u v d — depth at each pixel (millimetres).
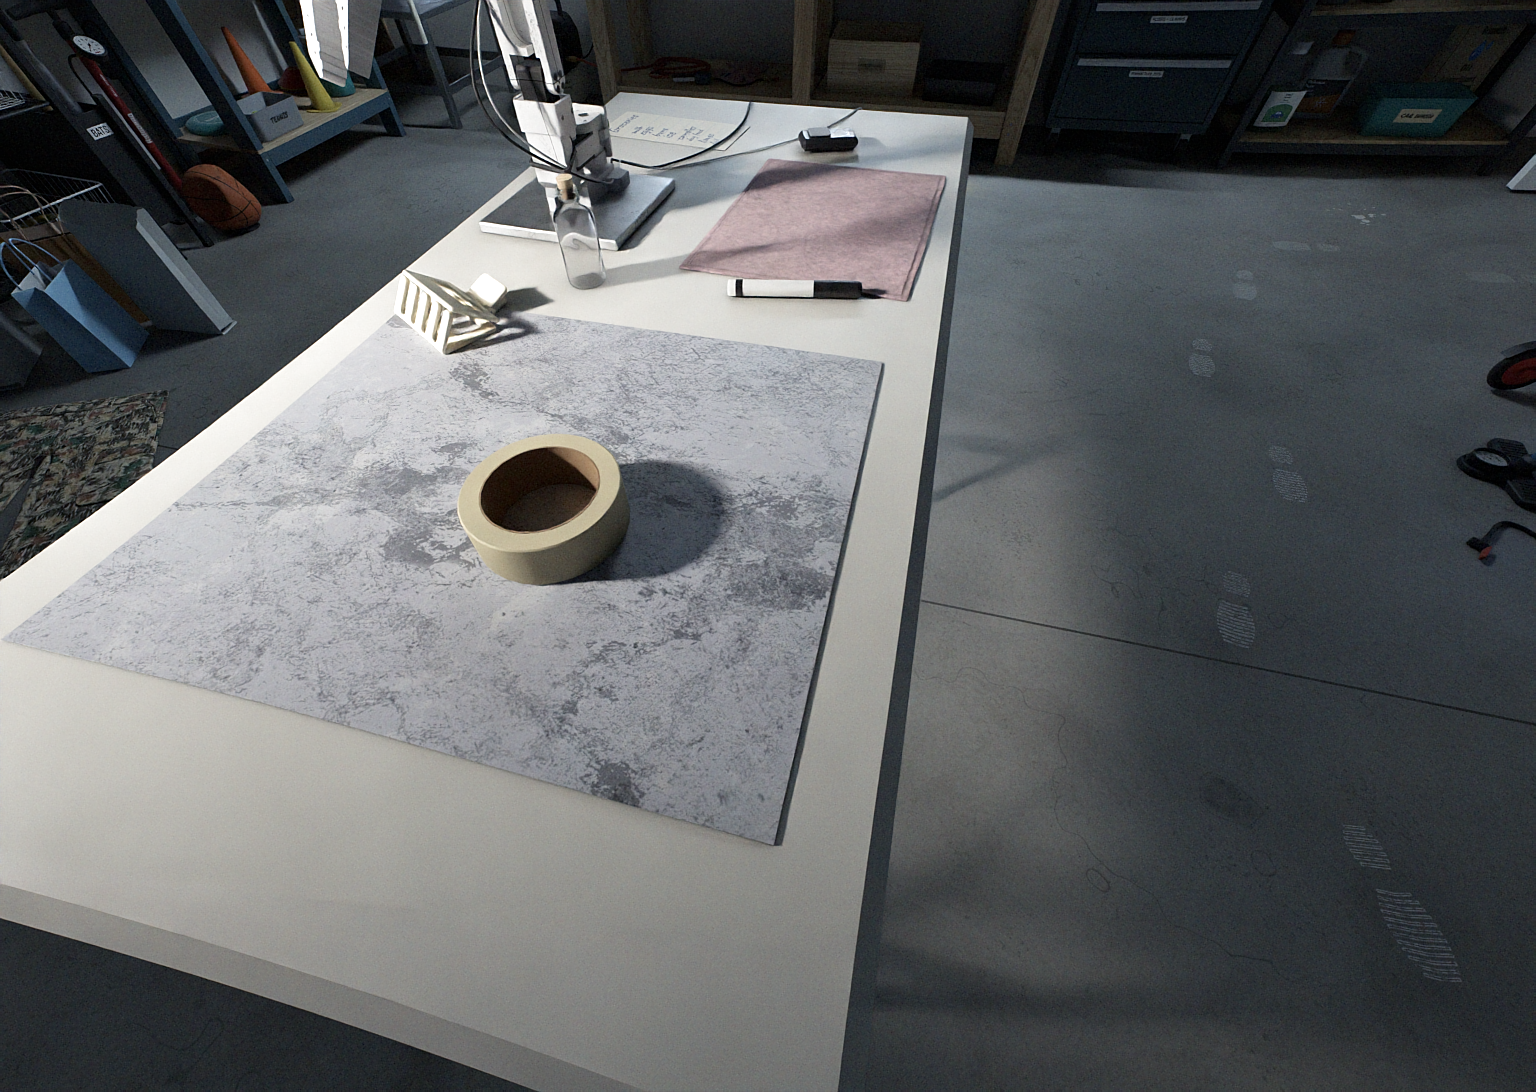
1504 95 2885
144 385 1962
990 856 1089
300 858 307
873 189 786
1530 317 2086
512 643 380
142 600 403
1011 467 1696
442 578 411
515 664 371
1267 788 1158
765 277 650
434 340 575
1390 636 1357
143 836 315
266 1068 929
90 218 1944
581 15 3458
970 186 2845
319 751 340
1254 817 1127
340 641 382
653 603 397
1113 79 2747
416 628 387
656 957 279
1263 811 1133
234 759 338
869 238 704
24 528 1586
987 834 1111
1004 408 1853
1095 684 1292
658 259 683
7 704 362
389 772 333
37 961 1022
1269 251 2415
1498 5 2398
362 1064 927
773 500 452
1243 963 993
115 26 2559
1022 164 2992
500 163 3077
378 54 3746
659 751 337
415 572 414
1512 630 1366
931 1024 944
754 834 310
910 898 1049
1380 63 2882
